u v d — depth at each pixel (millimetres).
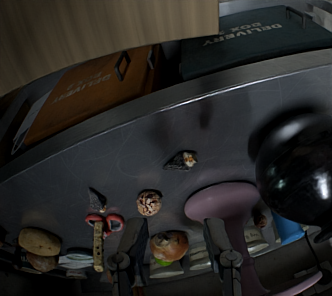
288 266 593
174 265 492
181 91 198
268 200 211
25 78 75
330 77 240
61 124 292
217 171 295
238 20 548
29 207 166
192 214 311
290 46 414
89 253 328
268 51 404
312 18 523
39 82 411
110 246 361
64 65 91
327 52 245
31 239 176
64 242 274
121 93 346
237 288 70
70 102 333
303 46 423
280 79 213
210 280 559
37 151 149
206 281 555
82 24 82
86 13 79
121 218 279
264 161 209
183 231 427
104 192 226
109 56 480
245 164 310
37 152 148
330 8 558
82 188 200
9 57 56
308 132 194
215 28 130
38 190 160
